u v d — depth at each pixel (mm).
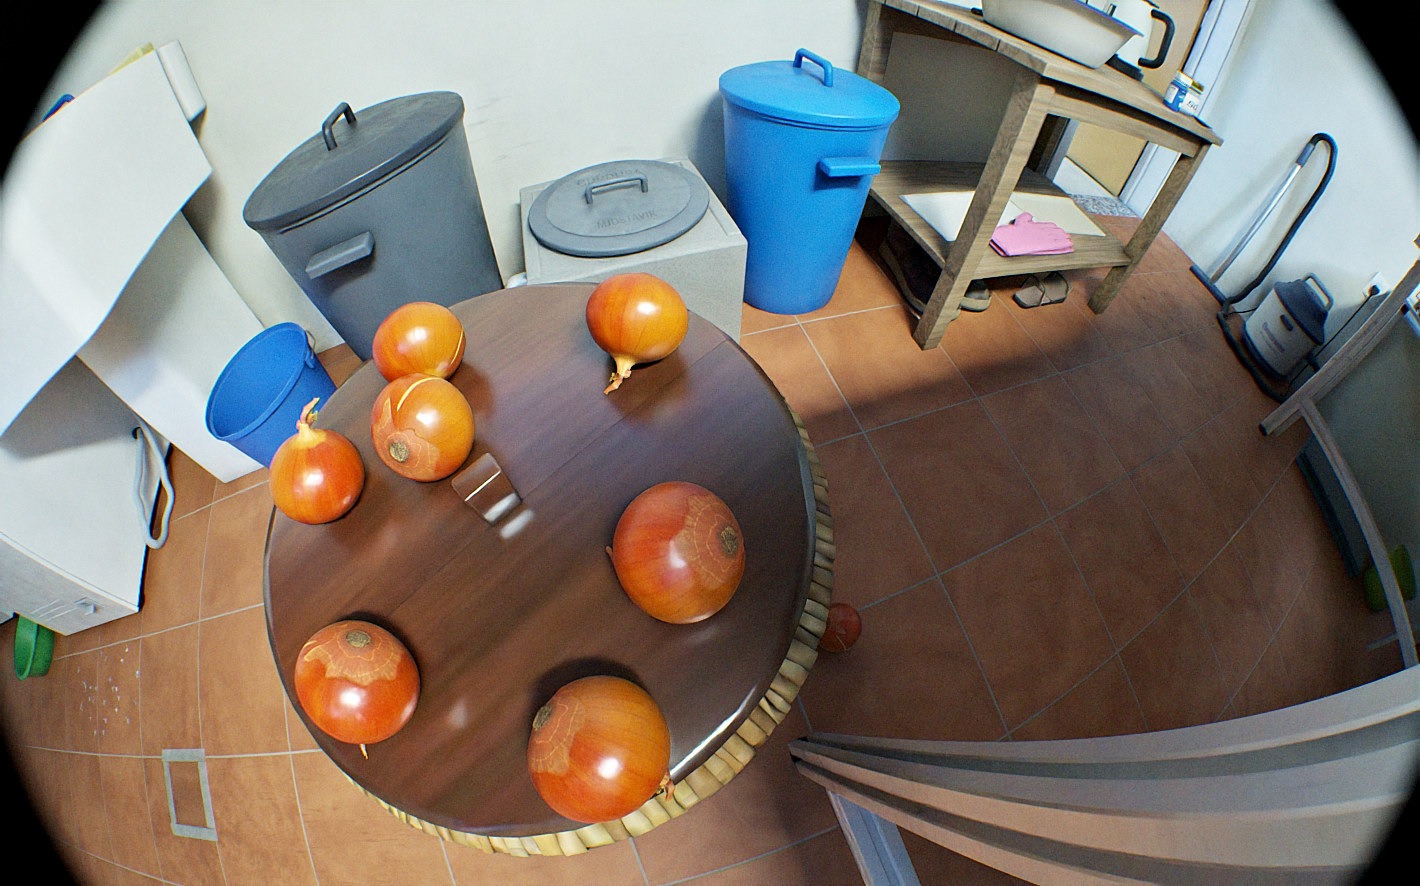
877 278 1128
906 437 893
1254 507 823
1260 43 595
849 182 745
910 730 634
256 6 319
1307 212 776
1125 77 615
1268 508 821
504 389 352
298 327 694
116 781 374
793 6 703
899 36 794
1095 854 98
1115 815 84
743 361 368
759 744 276
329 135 434
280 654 239
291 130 550
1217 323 1222
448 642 257
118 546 562
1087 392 978
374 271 548
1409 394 514
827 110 614
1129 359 1053
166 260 481
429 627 261
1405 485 567
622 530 233
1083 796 104
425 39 548
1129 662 661
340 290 548
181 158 367
